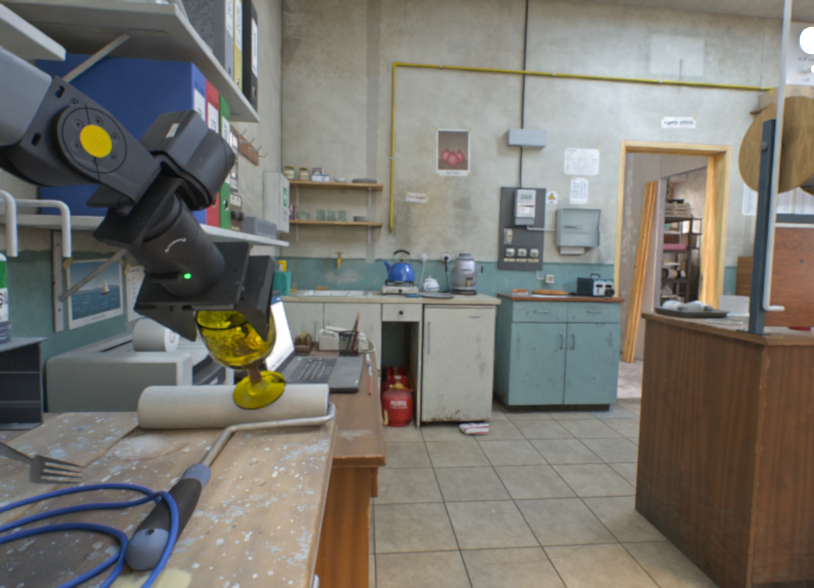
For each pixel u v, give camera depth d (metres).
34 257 0.834
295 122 3.234
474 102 3.355
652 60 3.473
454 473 2.285
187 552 0.369
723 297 1.877
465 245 3.420
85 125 0.287
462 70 3.331
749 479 1.405
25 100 0.259
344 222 3.118
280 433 0.621
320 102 3.243
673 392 1.754
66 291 0.896
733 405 1.470
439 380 2.867
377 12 3.242
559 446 2.650
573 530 1.821
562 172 3.458
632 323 4.897
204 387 0.633
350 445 0.884
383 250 3.359
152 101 0.848
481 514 1.922
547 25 3.373
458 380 2.880
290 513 0.428
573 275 3.523
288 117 3.227
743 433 1.429
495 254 3.448
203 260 0.403
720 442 1.520
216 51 1.121
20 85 0.256
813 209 3.694
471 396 2.896
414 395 3.049
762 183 1.364
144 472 0.502
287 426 0.645
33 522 0.405
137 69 0.841
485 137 3.381
